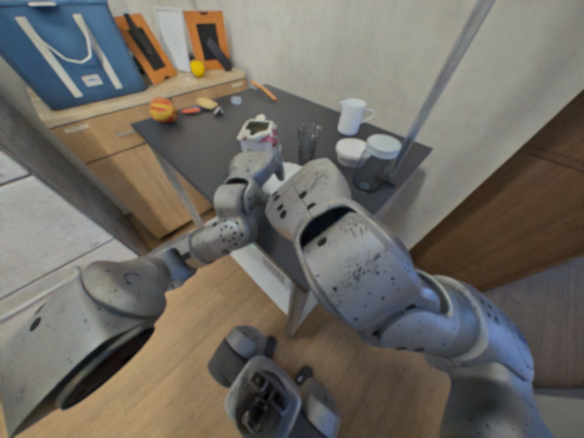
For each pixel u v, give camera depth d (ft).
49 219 2.234
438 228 3.612
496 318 0.486
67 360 0.344
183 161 1.874
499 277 3.331
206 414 2.867
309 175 0.570
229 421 2.828
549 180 2.306
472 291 0.511
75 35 2.247
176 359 3.269
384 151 1.310
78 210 2.398
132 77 2.794
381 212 3.010
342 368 3.255
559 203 2.353
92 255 2.809
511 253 3.005
